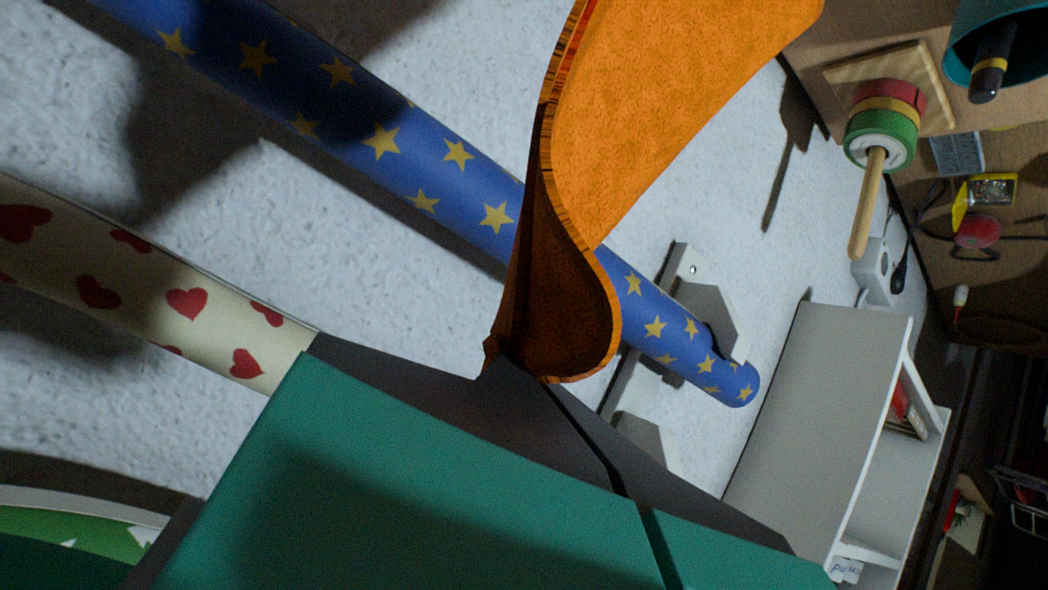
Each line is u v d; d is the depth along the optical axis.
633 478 0.058
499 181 0.247
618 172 0.118
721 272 0.476
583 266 0.082
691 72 0.122
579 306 0.089
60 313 0.204
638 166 0.122
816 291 0.600
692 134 0.136
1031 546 2.407
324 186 0.274
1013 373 2.029
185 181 0.232
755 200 0.499
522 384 0.079
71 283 0.152
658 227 0.421
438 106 0.306
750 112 0.485
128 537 0.174
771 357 0.548
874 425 0.427
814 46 0.452
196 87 0.228
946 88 0.405
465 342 0.334
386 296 0.302
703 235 0.455
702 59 0.123
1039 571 2.354
